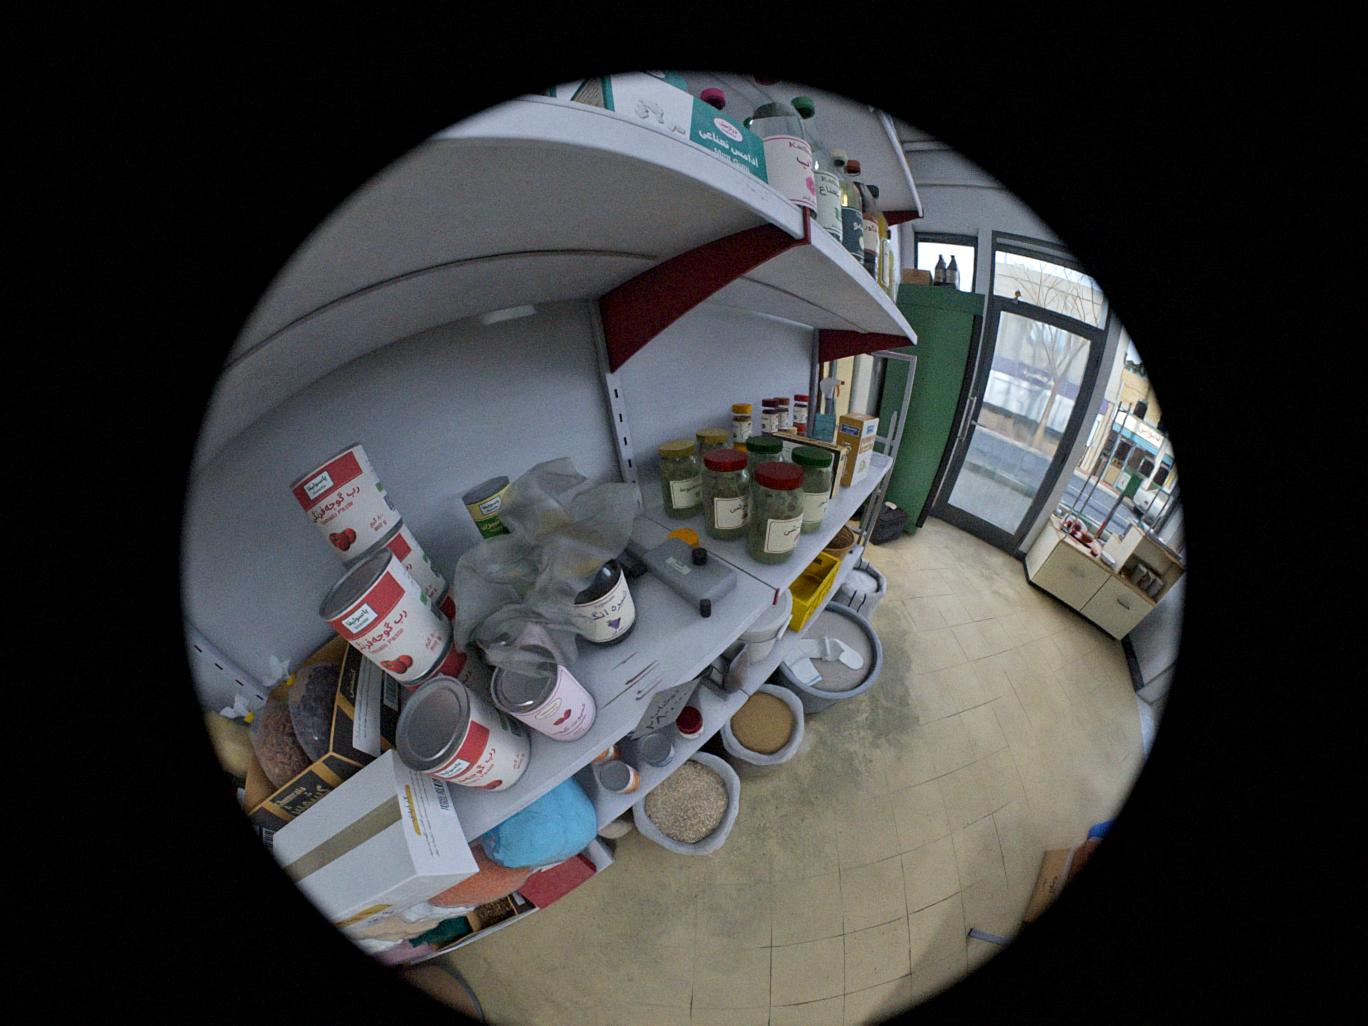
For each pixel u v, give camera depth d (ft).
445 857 0.397
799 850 2.097
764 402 2.139
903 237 2.782
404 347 0.643
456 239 0.245
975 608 4.161
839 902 1.471
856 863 1.791
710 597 1.248
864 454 2.040
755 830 2.388
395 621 0.579
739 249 0.529
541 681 0.722
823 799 2.525
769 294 1.156
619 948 1.287
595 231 0.417
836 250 0.485
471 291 0.526
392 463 0.856
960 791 1.972
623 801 1.729
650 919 1.605
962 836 1.509
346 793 0.361
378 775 0.454
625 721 0.931
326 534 0.512
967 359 3.022
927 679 3.398
